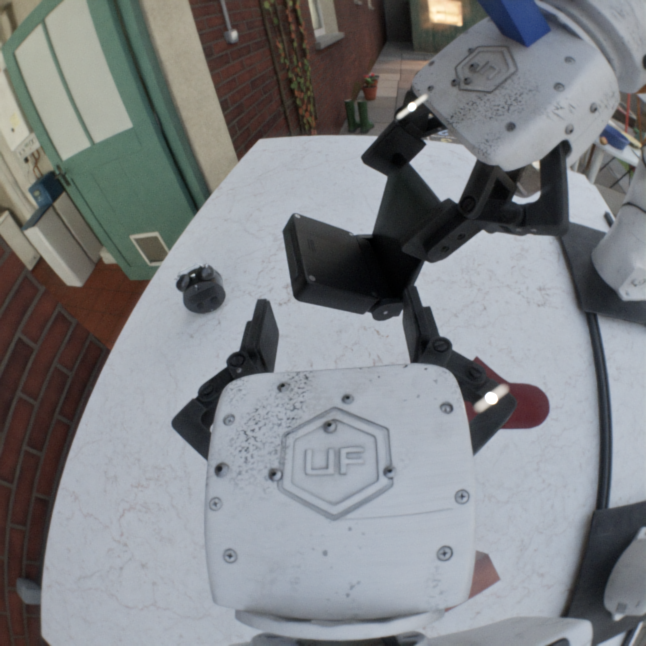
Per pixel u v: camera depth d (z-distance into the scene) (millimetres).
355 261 224
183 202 1400
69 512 392
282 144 1020
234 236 746
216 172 1323
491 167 123
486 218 131
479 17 4481
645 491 255
